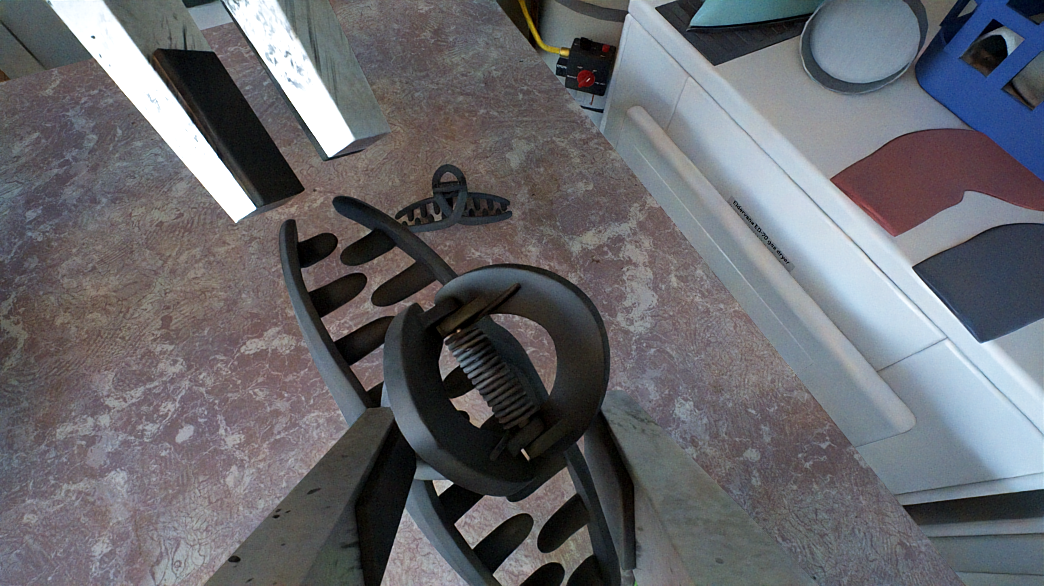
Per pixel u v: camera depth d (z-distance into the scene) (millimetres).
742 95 573
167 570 391
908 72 600
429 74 671
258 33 83
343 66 91
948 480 522
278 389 462
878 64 551
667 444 75
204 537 402
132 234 538
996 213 500
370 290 513
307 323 117
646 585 65
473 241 545
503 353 112
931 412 508
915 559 408
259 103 637
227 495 418
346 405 112
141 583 386
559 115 641
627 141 753
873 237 489
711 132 631
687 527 55
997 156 531
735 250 631
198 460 430
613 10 1267
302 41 82
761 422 459
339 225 551
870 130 552
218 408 452
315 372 470
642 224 562
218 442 438
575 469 122
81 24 89
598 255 541
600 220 563
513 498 122
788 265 603
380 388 119
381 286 132
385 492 76
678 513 58
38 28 1155
